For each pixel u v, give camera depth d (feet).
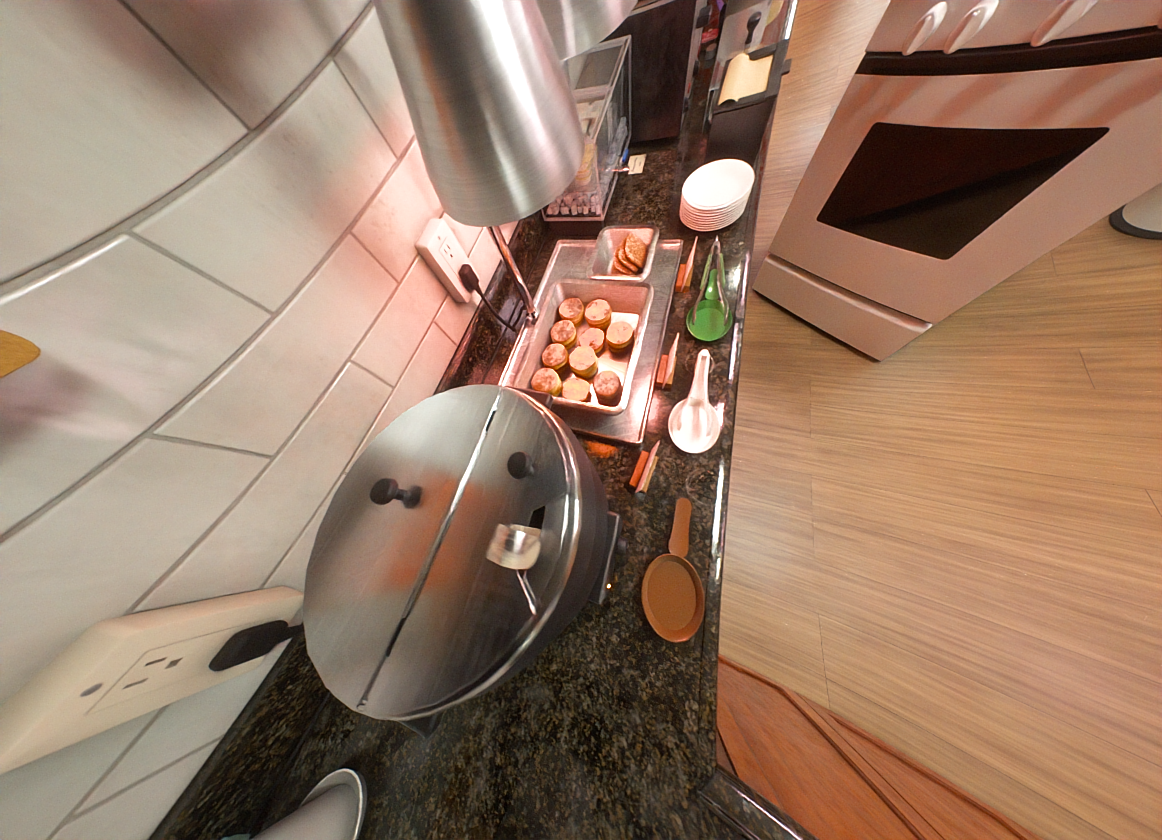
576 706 1.382
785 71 2.269
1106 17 2.701
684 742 1.271
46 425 0.919
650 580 1.502
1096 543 3.602
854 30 7.860
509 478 0.937
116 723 1.045
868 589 3.649
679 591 1.457
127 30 0.966
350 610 0.882
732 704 2.245
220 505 1.157
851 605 3.618
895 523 3.850
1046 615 3.439
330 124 1.282
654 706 1.327
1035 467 3.893
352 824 1.406
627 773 1.274
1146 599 3.438
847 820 1.644
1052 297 4.613
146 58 0.982
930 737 3.225
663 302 2.181
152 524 1.061
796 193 4.252
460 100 0.728
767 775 1.631
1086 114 2.852
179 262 1.019
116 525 1.018
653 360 1.995
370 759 1.495
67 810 1.136
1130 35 2.688
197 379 1.062
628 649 1.420
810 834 1.200
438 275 1.776
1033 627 3.416
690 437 1.758
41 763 1.070
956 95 3.114
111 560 1.029
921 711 3.282
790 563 3.863
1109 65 2.749
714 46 3.329
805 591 3.730
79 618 1.024
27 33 0.886
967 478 3.929
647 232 2.243
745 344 5.276
